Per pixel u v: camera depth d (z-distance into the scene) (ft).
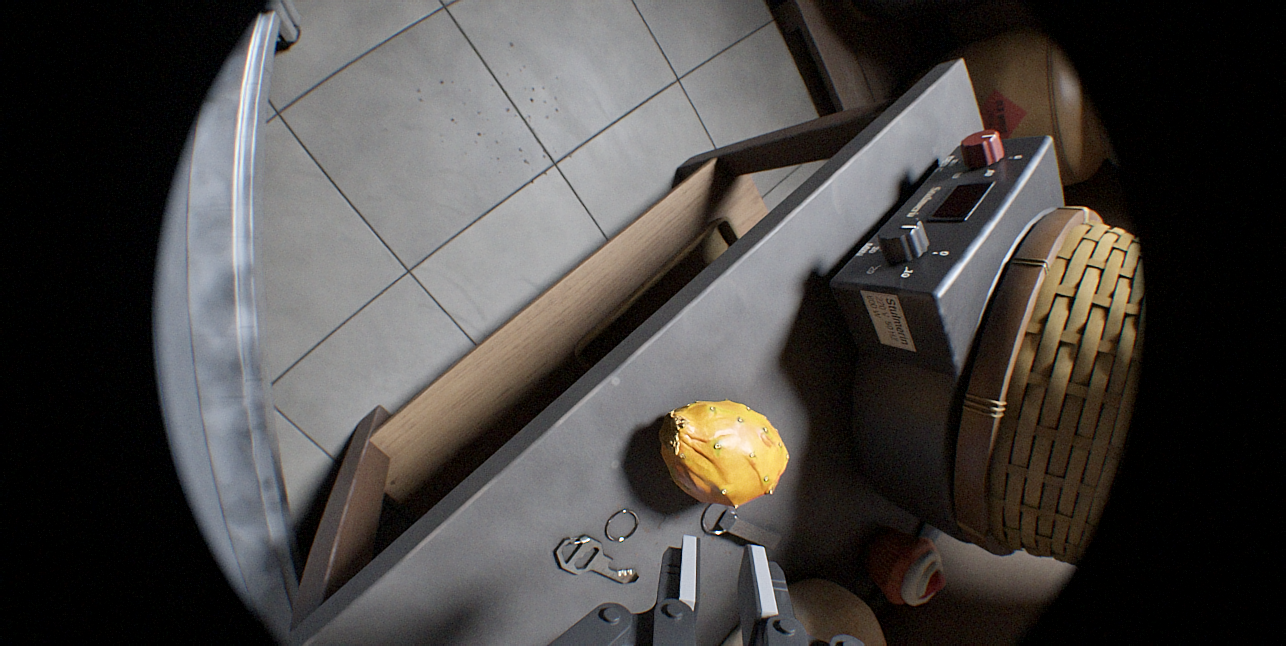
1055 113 2.045
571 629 0.369
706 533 1.072
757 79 2.878
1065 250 0.834
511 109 2.248
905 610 1.554
